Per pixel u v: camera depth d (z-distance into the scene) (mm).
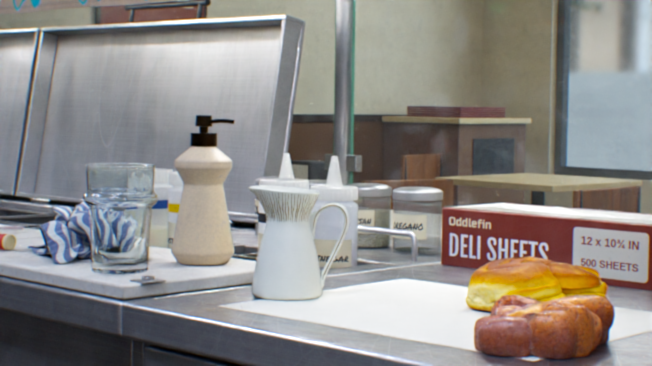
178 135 2300
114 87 2455
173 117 2317
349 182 2188
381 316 1251
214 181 1488
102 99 2477
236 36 2229
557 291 1276
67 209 1615
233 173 2182
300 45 2119
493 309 1133
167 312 1267
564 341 1048
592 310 1102
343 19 2168
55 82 2598
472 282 1292
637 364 1038
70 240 1517
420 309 1296
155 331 1279
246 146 2169
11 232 1826
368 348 1089
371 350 1080
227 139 2206
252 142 2160
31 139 2582
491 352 1062
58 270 1433
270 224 1354
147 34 2407
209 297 1356
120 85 2443
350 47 2173
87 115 2504
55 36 2610
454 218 1637
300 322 1212
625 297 1399
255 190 1351
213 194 1488
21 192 2573
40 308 1423
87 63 2530
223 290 1408
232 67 2224
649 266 1447
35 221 2391
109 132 2446
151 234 1764
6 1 2283
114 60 2468
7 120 2703
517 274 1266
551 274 1282
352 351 1090
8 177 2668
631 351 1092
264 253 1351
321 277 1366
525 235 1562
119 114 2432
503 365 1026
